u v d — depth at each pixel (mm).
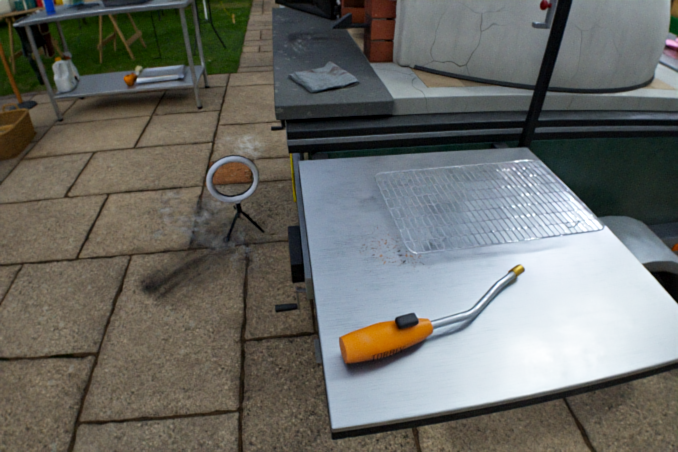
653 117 1111
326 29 1588
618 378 500
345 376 495
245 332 1631
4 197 2364
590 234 719
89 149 2849
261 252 2007
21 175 2572
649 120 1103
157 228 2143
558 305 586
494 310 579
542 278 630
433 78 1135
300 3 1857
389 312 574
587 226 737
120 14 7043
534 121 985
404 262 655
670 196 1332
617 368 499
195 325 1651
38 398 1354
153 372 1473
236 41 5193
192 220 2201
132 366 1488
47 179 2529
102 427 1292
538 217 757
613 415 1343
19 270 1869
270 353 1555
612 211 1331
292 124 995
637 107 1138
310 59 1259
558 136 1094
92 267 1900
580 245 694
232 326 1652
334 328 551
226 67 4311
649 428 1293
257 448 1269
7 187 2455
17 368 1443
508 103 1072
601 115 1096
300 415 1363
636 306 582
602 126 1093
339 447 1279
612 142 1136
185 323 1658
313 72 1122
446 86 1086
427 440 1298
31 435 1241
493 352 523
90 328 1617
